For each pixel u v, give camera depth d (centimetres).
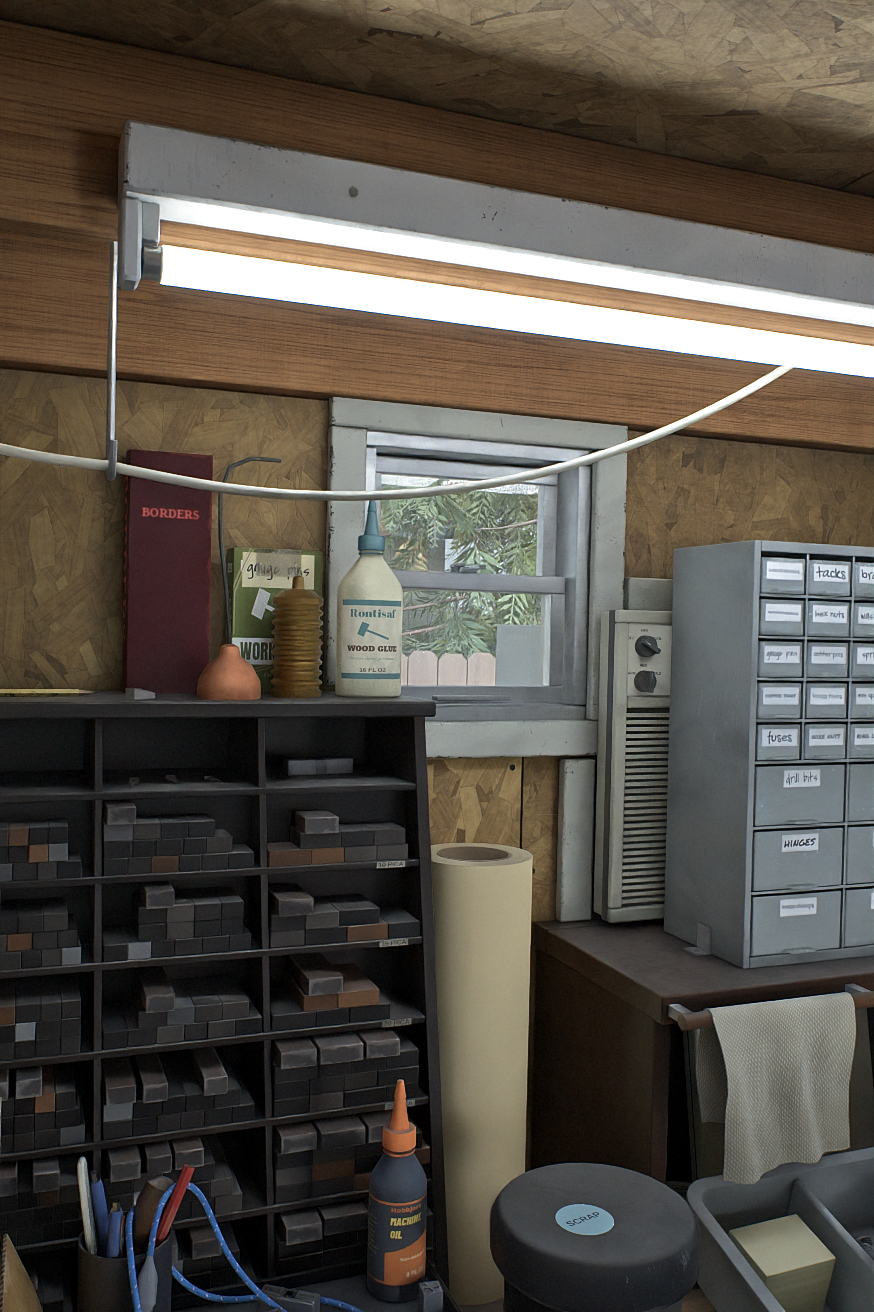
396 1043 107.4
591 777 140.5
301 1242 101.5
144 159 77.4
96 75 81.1
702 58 82.4
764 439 148.3
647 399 139.8
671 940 132.8
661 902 139.4
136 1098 100.0
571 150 95.0
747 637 122.0
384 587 117.8
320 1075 105.5
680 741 133.9
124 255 78.1
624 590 142.7
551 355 134.9
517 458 138.0
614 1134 121.3
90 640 120.2
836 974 120.8
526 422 136.1
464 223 86.1
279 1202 103.1
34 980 104.0
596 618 140.3
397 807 117.0
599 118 92.3
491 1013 115.9
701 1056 112.6
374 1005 108.8
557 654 142.9
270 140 85.8
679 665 134.3
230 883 111.5
